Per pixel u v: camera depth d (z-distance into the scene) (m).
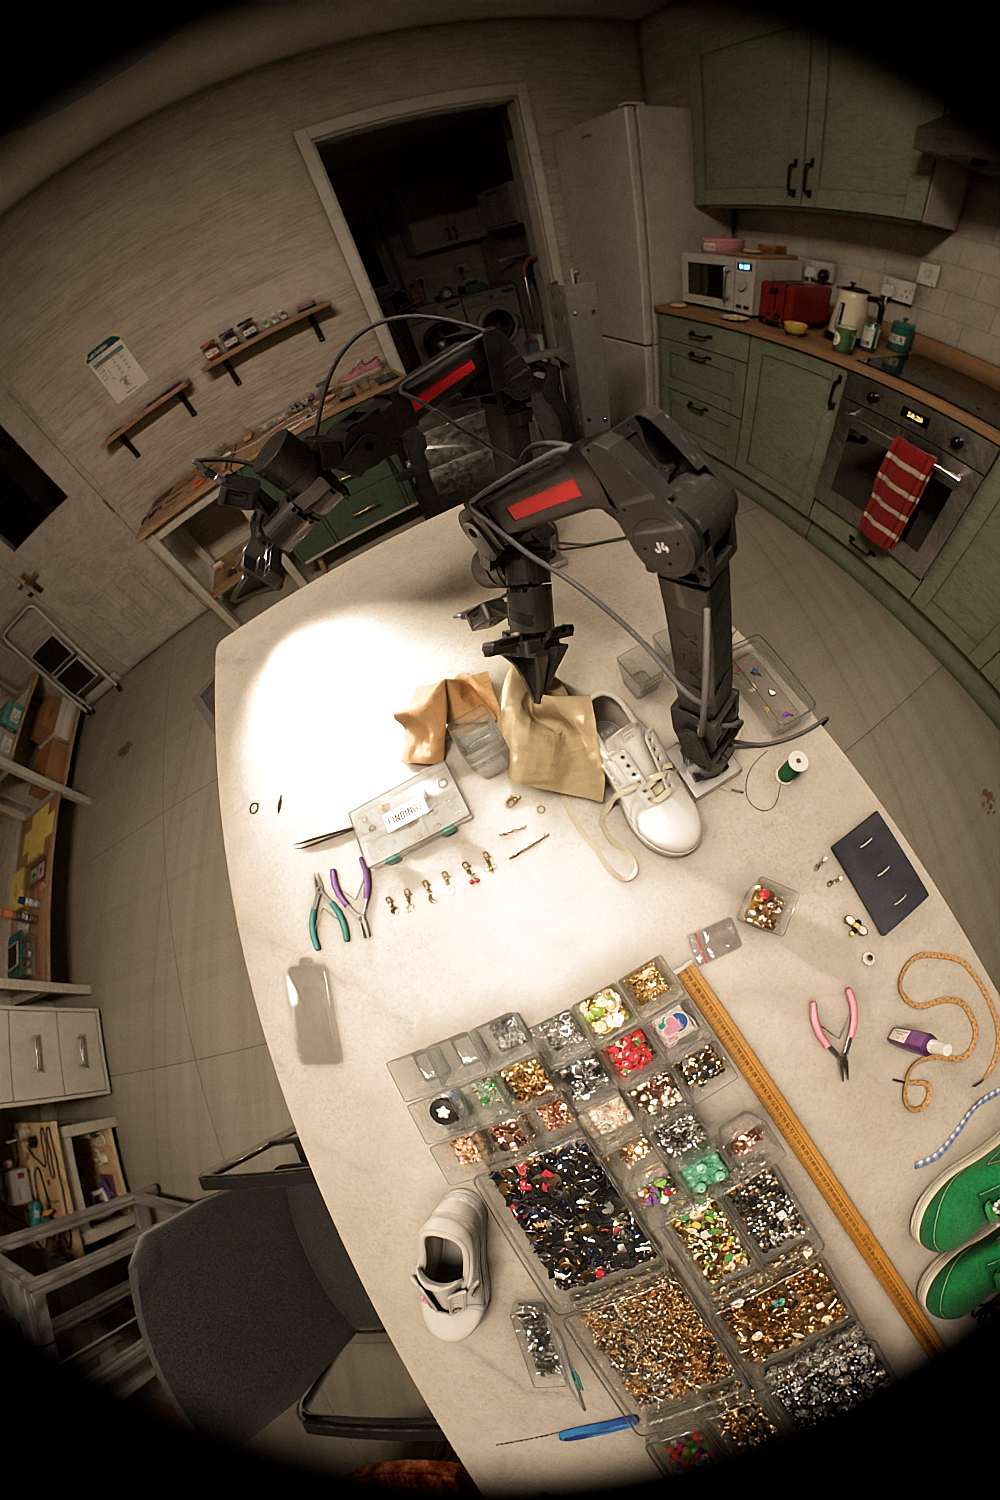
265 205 0.940
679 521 0.256
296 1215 0.539
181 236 0.893
